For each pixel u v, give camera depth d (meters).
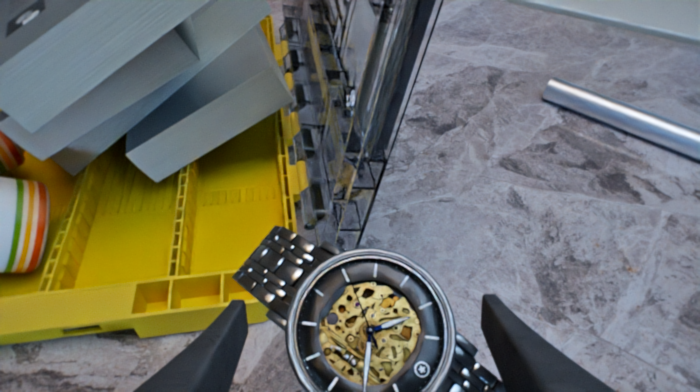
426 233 0.311
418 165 0.358
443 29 0.517
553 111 0.411
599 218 0.323
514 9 0.556
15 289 0.274
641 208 0.330
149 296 0.262
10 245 0.250
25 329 0.232
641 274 0.290
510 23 0.530
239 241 0.301
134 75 0.256
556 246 0.305
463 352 0.111
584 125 0.397
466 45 0.492
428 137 0.383
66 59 0.212
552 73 0.456
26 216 0.253
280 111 0.374
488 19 0.536
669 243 0.308
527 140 0.382
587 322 0.266
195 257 0.292
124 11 0.213
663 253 0.302
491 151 0.371
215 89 0.300
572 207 0.330
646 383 0.242
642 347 0.256
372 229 0.312
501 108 0.413
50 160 0.353
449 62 0.467
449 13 0.546
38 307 0.242
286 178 0.315
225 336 0.109
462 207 0.328
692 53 0.488
